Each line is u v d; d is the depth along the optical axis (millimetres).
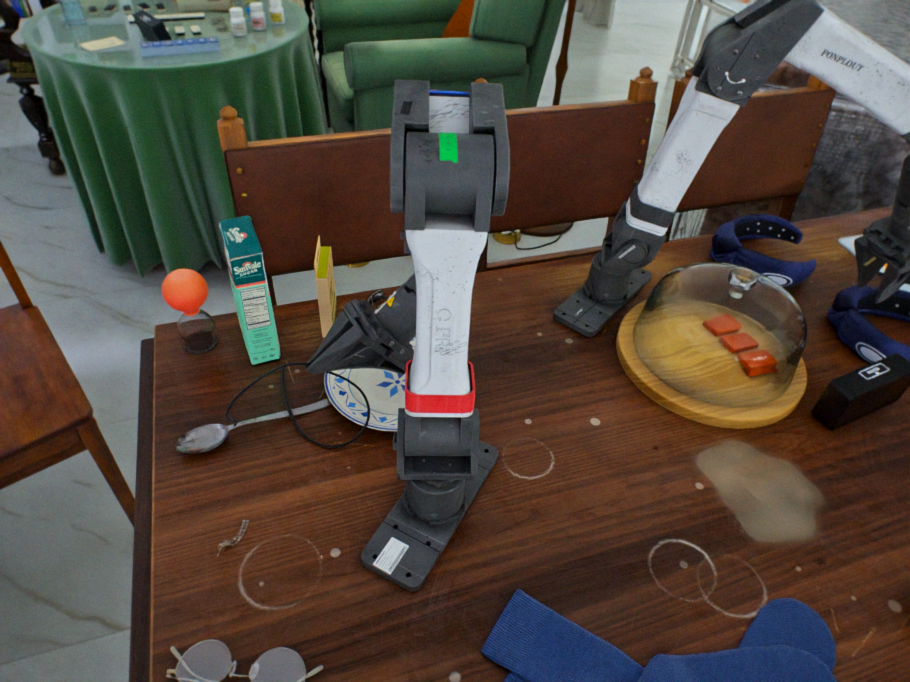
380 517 701
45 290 2127
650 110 1179
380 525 682
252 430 781
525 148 1140
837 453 800
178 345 884
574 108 1143
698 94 754
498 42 2272
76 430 1199
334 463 751
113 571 1426
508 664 587
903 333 981
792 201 1409
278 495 715
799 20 673
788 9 673
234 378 843
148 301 2112
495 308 977
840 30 688
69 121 1839
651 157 3078
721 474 767
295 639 601
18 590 1384
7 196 2541
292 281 2228
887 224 868
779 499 744
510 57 2286
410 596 637
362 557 654
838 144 1409
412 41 2200
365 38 2715
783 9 681
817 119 1293
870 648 621
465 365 583
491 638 606
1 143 2860
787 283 1034
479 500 723
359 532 686
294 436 777
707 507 731
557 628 616
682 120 786
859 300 984
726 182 1306
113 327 2011
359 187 1050
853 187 1455
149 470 760
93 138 1891
